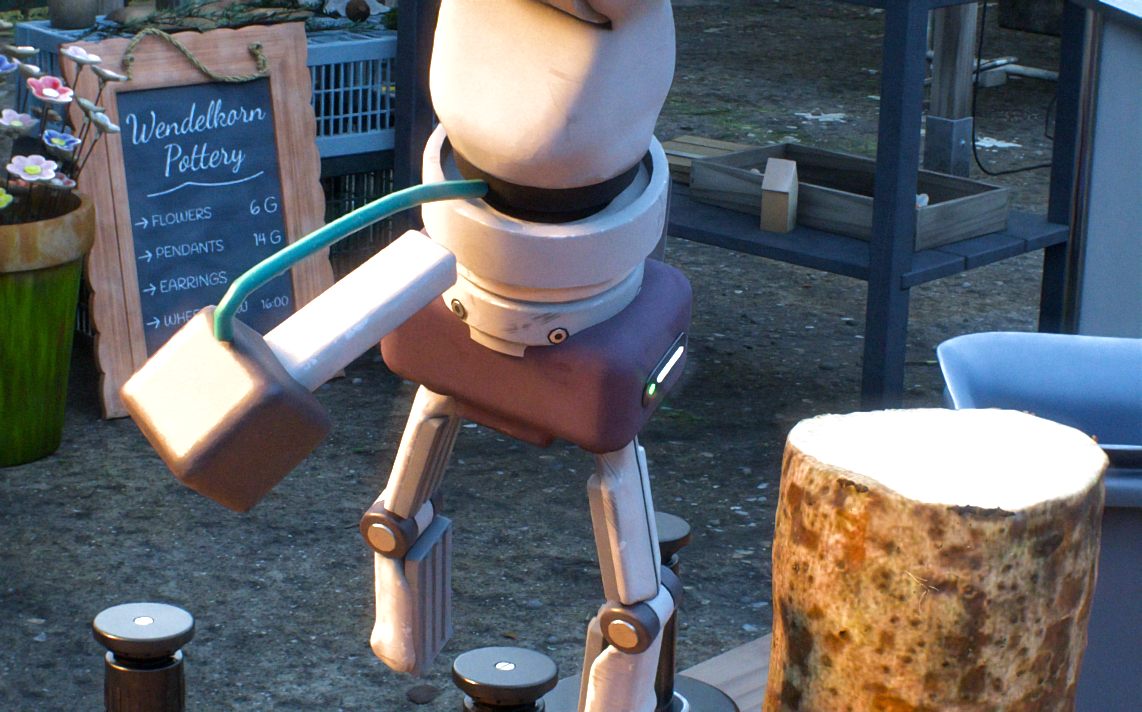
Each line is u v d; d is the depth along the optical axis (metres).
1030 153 5.917
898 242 3.607
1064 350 0.986
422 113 4.141
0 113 5.934
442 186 0.498
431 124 4.161
